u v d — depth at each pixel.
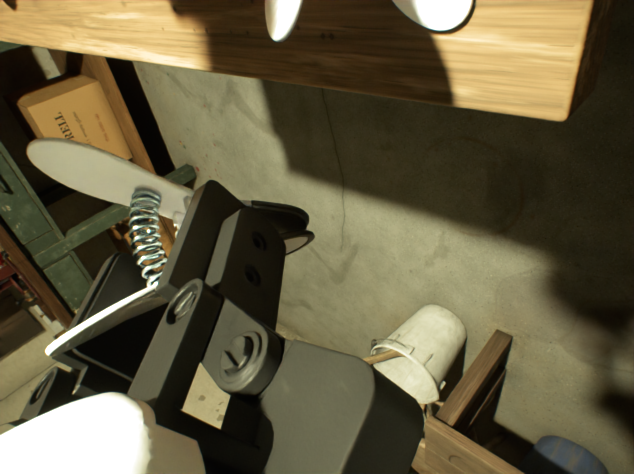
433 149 1.111
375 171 1.296
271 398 0.064
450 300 1.393
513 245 1.110
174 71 1.742
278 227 0.158
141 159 1.973
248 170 1.786
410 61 0.140
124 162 0.123
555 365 1.244
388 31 0.140
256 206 0.143
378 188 1.328
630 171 0.833
